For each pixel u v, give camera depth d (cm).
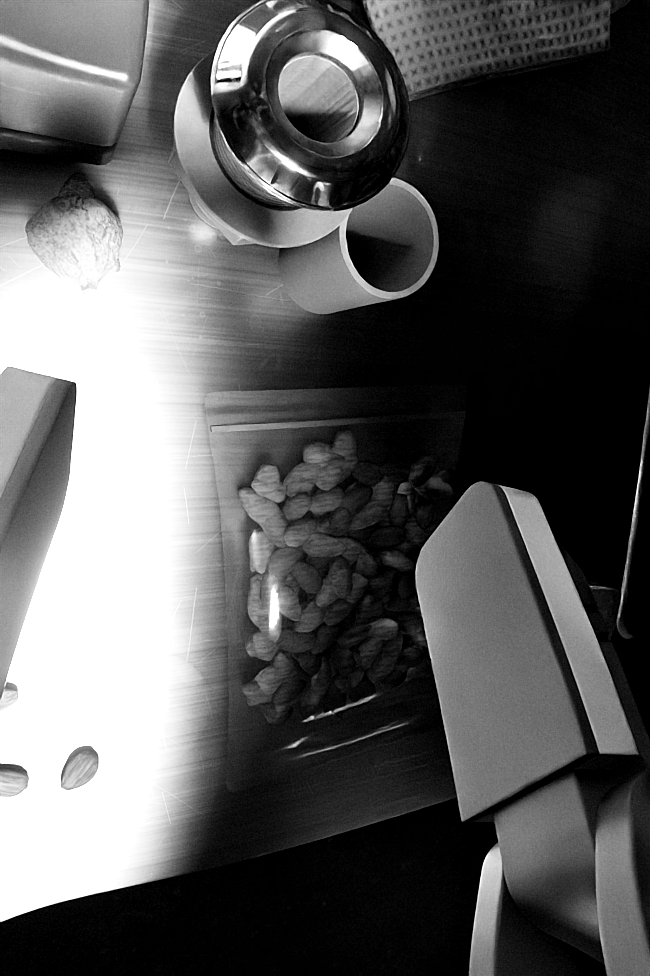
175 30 22.6
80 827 27.1
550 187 31.8
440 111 28.2
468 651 7.1
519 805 5.9
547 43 28.6
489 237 30.7
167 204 23.9
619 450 37.8
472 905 183.2
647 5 32.4
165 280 24.4
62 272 21.0
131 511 25.5
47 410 5.7
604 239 34.1
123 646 26.5
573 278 33.6
